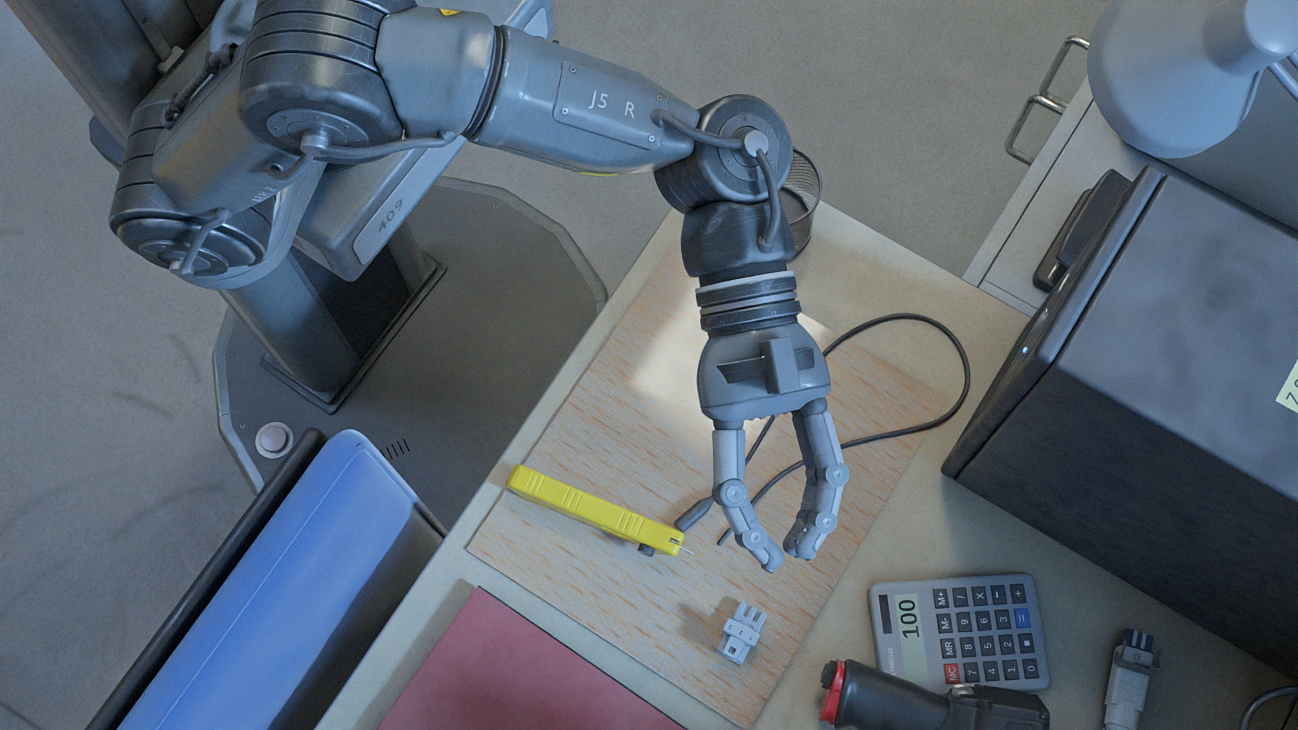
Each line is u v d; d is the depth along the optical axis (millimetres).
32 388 2164
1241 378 1003
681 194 869
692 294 1406
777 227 837
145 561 2084
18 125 2295
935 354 1388
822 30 2330
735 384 848
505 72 788
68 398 2159
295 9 778
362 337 1854
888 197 2241
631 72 834
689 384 1378
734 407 849
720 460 859
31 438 2141
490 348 1917
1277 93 1297
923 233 2222
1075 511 1229
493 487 1353
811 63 2312
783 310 850
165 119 934
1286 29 1034
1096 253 1032
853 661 1252
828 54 2317
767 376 841
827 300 1406
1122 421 1022
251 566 1177
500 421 1887
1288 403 996
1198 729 1281
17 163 2275
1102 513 1197
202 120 871
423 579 1328
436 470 1868
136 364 2173
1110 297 1022
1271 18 1031
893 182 2248
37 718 2020
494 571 1330
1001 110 2283
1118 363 1007
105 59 1102
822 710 1253
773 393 838
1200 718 1284
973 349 1389
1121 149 1493
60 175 2268
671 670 1298
